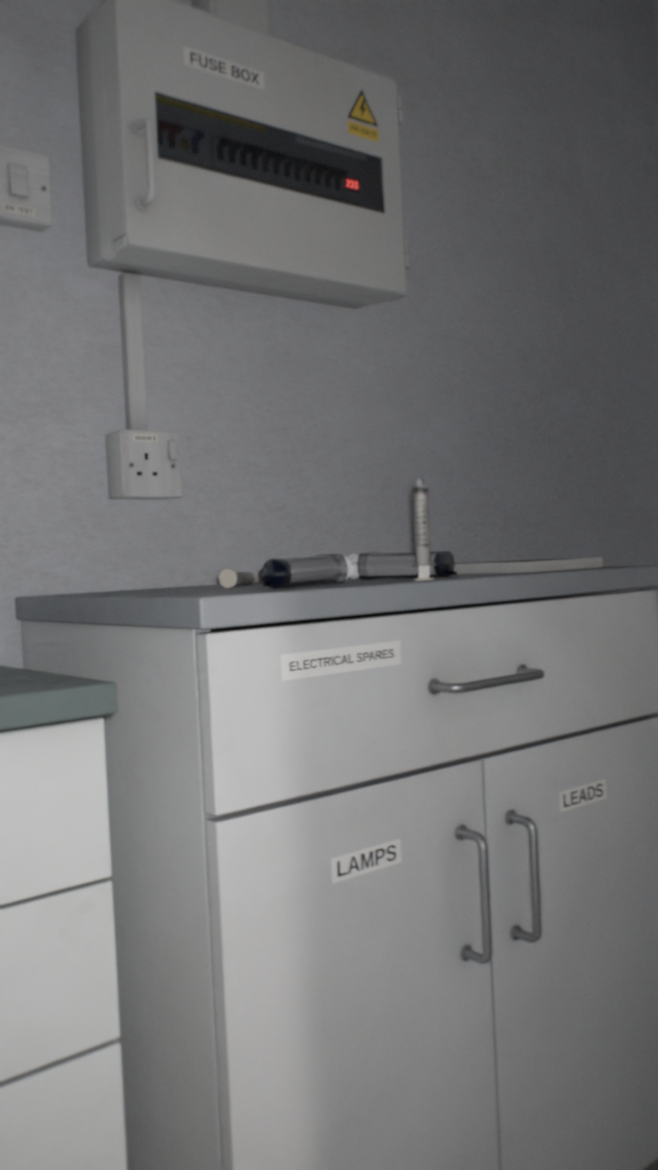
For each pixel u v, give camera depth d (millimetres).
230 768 879
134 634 965
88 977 773
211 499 1382
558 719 1167
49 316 1237
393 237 1440
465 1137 1060
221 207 1255
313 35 1506
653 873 1284
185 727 898
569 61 1897
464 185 1710
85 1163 770
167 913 942
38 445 1226
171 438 1294
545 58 1852
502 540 1761
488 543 1738
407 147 1626
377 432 1578
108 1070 783
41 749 752
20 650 1209
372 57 1581
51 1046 754
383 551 1583
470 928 1069
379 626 992
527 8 1821
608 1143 1218
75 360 1258
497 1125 1093
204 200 1239
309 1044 931
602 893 1216
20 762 741
